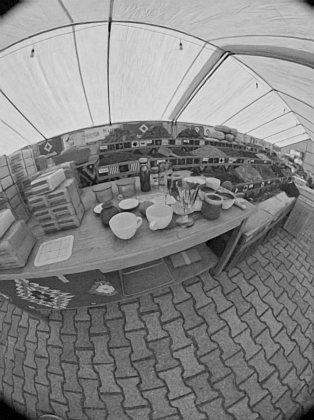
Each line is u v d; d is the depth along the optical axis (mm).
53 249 344
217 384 211
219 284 890
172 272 861
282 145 6020
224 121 3601
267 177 1325
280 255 1001
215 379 247
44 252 324
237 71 1316
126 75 1404
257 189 1212
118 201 659
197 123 3692
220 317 642
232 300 739
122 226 452
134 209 584
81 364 290
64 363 247
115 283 768
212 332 551
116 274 836
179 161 1131
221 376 256
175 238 417
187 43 842
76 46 509
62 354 301
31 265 264
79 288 404
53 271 273
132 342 514
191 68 1415
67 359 283
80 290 413
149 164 1038
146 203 510
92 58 835
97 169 886
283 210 942
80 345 413
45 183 321
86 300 469
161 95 2160
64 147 2572
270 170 1421
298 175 2063
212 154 1275
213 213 469
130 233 387
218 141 1603
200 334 553
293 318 408
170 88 1969
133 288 745
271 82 1223
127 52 918
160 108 2686
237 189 1049
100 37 524
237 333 499
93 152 3091
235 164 1419
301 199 1043
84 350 391
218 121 3598
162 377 302
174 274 845
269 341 354
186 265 909
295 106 1512
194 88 2019
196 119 3422
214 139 1637
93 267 326
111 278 801
